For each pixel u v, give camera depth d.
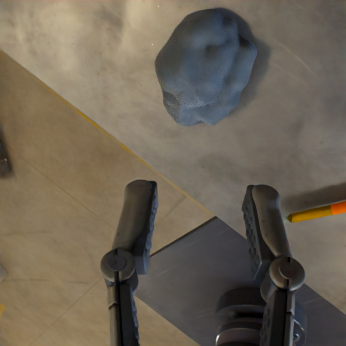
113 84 0.261
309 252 0.287
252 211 0.118
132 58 0.242
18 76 1.463
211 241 0.601
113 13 0.227
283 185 0.258
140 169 1.515
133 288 0.108
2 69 1.474
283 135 0.234
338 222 0.258
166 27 0.220
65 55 0.261
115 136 0.291
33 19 0.252
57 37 0.254
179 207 1.564
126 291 0.096
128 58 0.243
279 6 0.187
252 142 0.246
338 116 0.211
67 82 0.276
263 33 0.199
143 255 0.105
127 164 1.527
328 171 0.236
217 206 0.295
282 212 0.273
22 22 0.257
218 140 0.256
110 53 0.246
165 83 0.198
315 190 0.249
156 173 1.494
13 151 1.791
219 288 0.675
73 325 2.984
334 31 0.183
